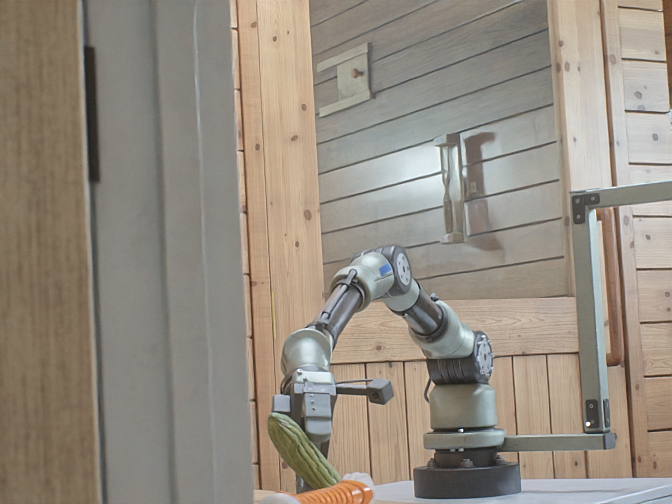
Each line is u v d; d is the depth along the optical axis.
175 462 0.978
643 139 3.402
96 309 0.979
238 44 2.913
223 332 1.016
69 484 0.917
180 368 0.985
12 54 0.936
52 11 0.941
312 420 1.675
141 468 0.977
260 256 2.882
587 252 2.302
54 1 0.942
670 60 4.841
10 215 0.927
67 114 0.937
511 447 2.353
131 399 0.978
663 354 3.367
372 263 2.085
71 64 0.940
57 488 0.915
